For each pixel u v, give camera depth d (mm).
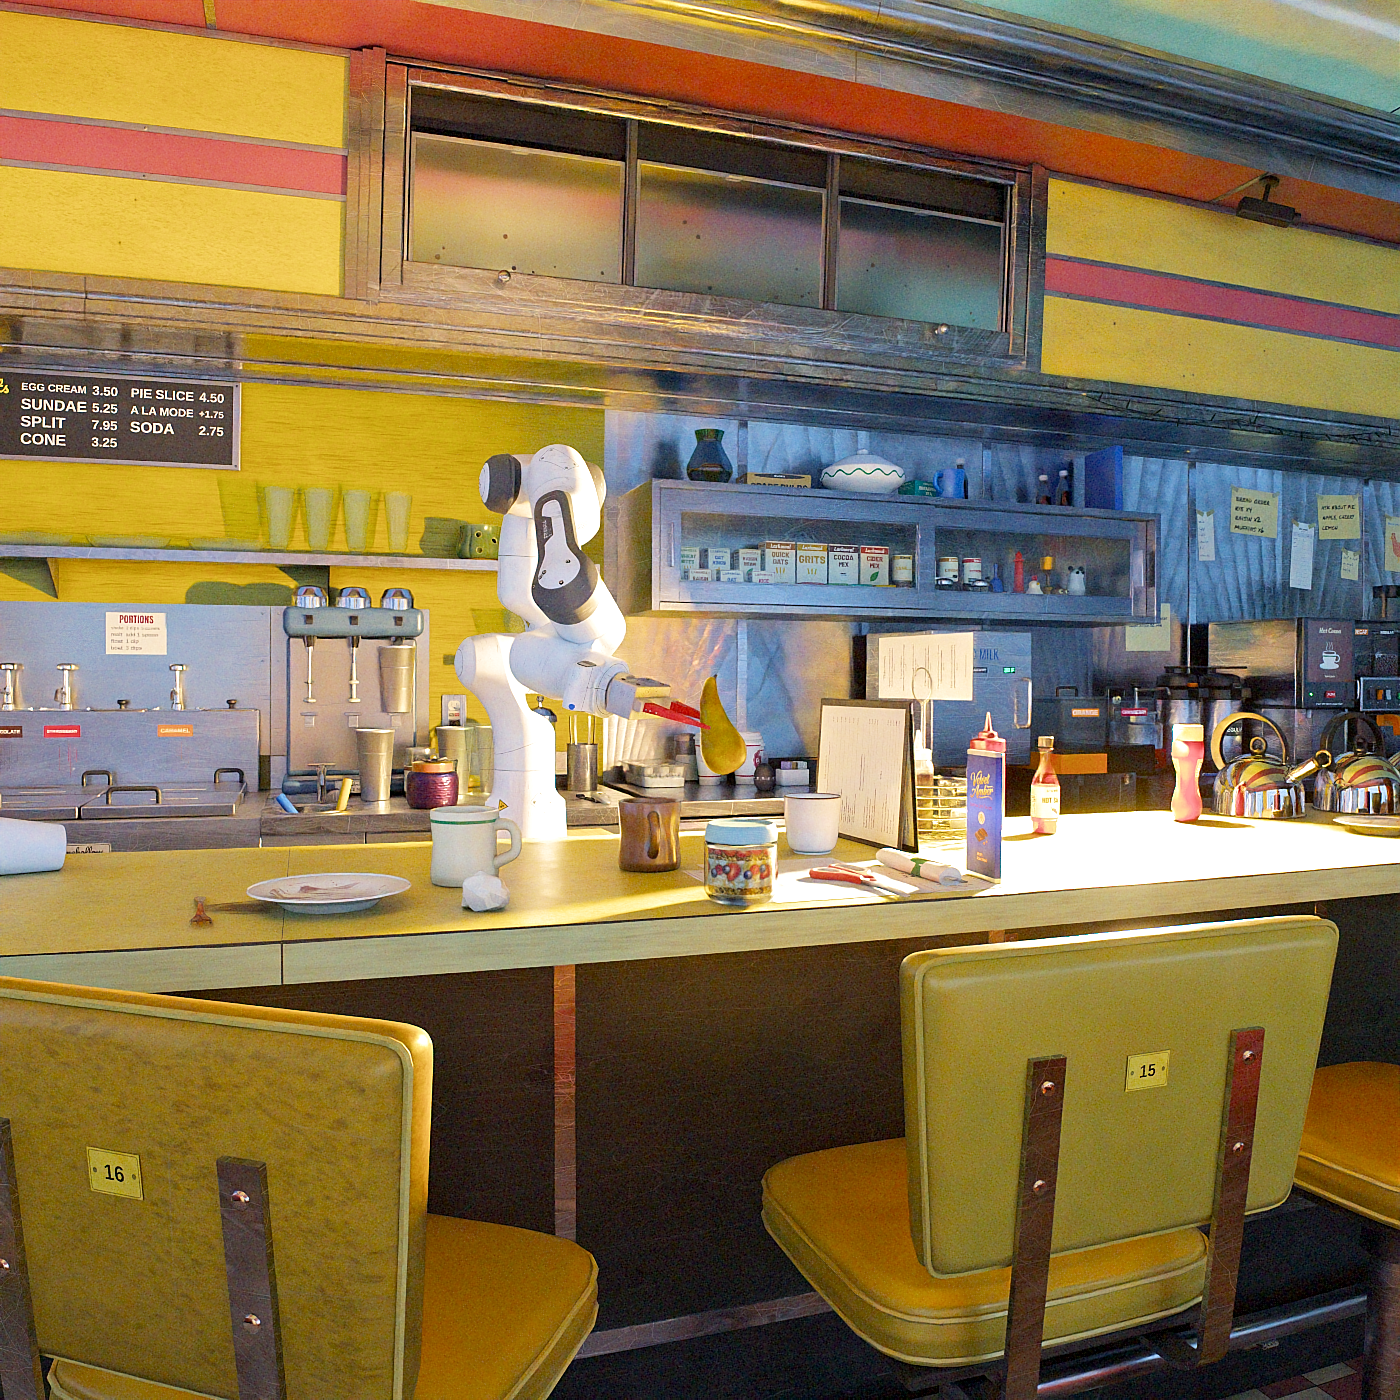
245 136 2650
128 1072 729
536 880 1505
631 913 1295
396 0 2507
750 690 3605
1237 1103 988
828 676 3693
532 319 2899
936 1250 913
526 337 2895
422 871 1567
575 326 2936
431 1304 973
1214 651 4081
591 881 1500
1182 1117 978
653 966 1522
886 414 3531
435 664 3285
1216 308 3614
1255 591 4276
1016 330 3329
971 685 1819
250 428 3111
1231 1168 994
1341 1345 1950
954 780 1932
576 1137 1490
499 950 1214
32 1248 770
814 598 3275
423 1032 719
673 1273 1536
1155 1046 959
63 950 1082
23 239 2520
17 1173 766
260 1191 701
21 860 1481
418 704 3269
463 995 1440
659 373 3075
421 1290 737
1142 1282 1051
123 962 1093
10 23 2464
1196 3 2755
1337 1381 1895
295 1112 696
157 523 3036
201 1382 740
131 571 3016
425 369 3031
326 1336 708
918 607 3387
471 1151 1445
